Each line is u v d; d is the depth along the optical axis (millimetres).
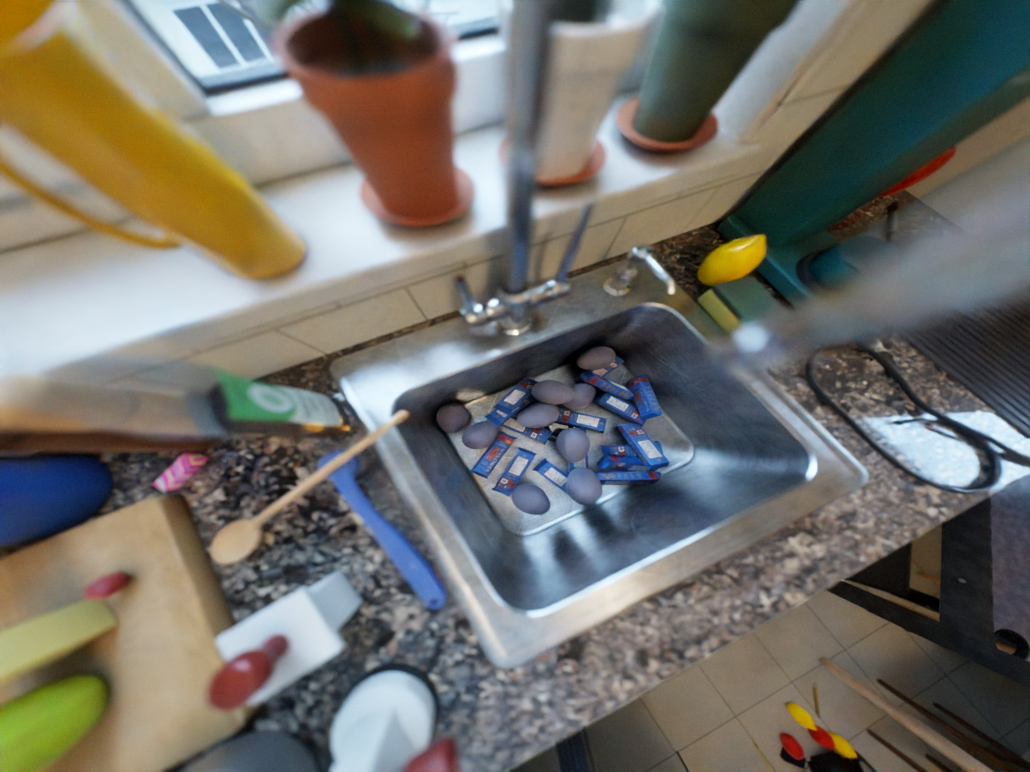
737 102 241
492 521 388
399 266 219
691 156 250
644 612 250
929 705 951
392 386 304
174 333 196
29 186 122
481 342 321
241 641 193
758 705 944
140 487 273
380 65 148
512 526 422
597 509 413
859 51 205
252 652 171
